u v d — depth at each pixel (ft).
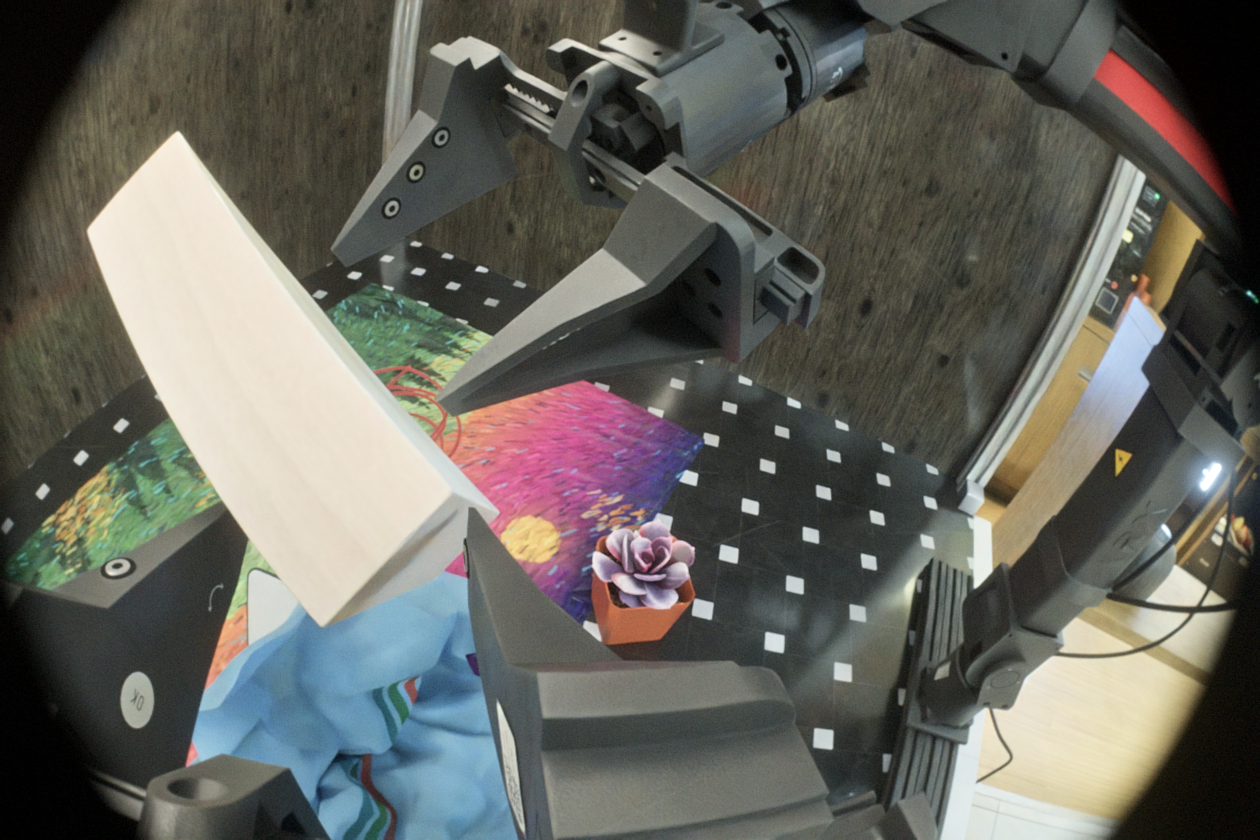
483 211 2.625
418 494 0.332
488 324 2.427
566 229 2.486
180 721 0.244
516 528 1.663
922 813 0.184
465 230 2.730
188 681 0.264
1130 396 2.230
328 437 0.330
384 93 2.374
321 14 1.769
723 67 0.521
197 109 1.495
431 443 0.624
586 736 0.171
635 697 0.177
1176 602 2.521
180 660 0.258
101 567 0.221
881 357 2.140
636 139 0.544
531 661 0.246
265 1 1.482
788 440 2.207
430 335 2.292
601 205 0.631
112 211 0.331
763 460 2.092
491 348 0.475
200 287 0.334
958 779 1.198
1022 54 0.465
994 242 1.699
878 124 1.698
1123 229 1.324
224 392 0.324
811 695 1.392
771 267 0.458
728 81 0.526
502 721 0.265
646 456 1.994
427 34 2.222
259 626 0.912
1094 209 1.424
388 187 0.587
